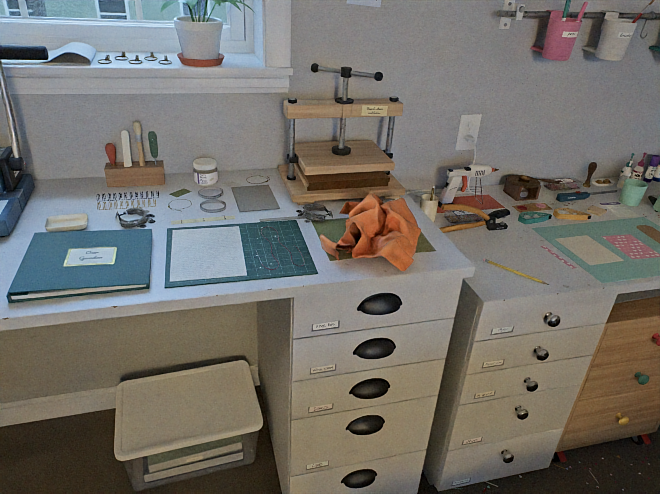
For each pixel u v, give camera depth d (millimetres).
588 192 1773
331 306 1091
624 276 1307
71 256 1031
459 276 1119
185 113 1401
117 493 1553
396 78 1507
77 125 1347
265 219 1254
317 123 1512
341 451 1341
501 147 1721
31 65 1239
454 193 1595
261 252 1118
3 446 1675
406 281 1087
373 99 1380
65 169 1393
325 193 1342
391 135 1420
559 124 1736
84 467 1622
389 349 1173
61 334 1639
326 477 1378
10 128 1192
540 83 1640
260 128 1475
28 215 1211
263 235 1183
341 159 1367
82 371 1729
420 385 1293
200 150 1462
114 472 1612
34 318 906
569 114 1726
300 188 1360
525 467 1615
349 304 1101
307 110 1302
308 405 1223
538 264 1340
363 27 1411
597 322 1350
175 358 1804
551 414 1507
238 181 1448
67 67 1252
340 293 1080
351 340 1155
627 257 1392
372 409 1291
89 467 1623
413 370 1259
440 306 1175
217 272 1040
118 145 1398
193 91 1373
